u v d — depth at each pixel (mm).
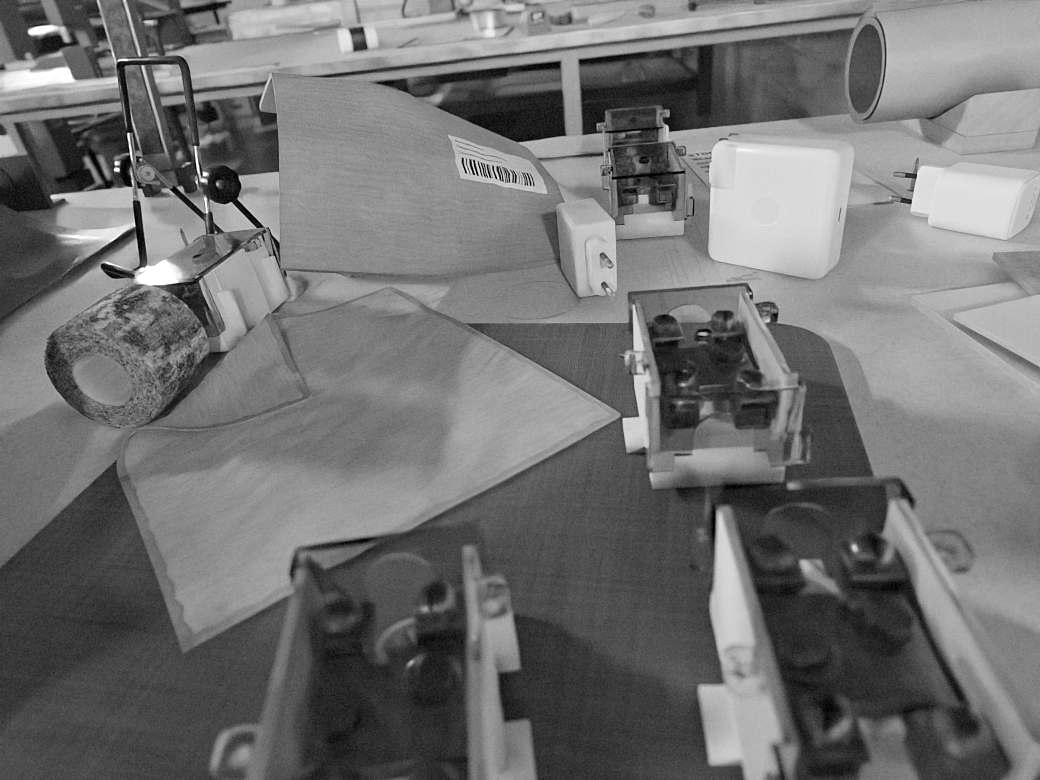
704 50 4062
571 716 204
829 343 371
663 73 4542
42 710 226
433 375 378
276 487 309
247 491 309
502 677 217
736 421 264
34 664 242
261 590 258
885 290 415
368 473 311
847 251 467
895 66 601
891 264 443
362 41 1945
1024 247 443
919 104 624
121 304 360
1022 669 205
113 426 373
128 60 509
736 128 777
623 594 240
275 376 393
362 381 381
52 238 686
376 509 289
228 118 6025
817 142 409
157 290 379
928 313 383
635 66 4381
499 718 187
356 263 476
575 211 446
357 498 297
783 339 372
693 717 200
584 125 4714
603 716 203
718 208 452
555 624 232
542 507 281
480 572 201
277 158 4892
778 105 4587
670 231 515
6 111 1991
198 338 386
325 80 536
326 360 406
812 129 738
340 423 348
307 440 338
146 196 802
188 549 281
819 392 327
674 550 254
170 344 364
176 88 1886
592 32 1771
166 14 5415
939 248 456
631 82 4393
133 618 255
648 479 289
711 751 187
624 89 4295
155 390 357
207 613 251
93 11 4947
